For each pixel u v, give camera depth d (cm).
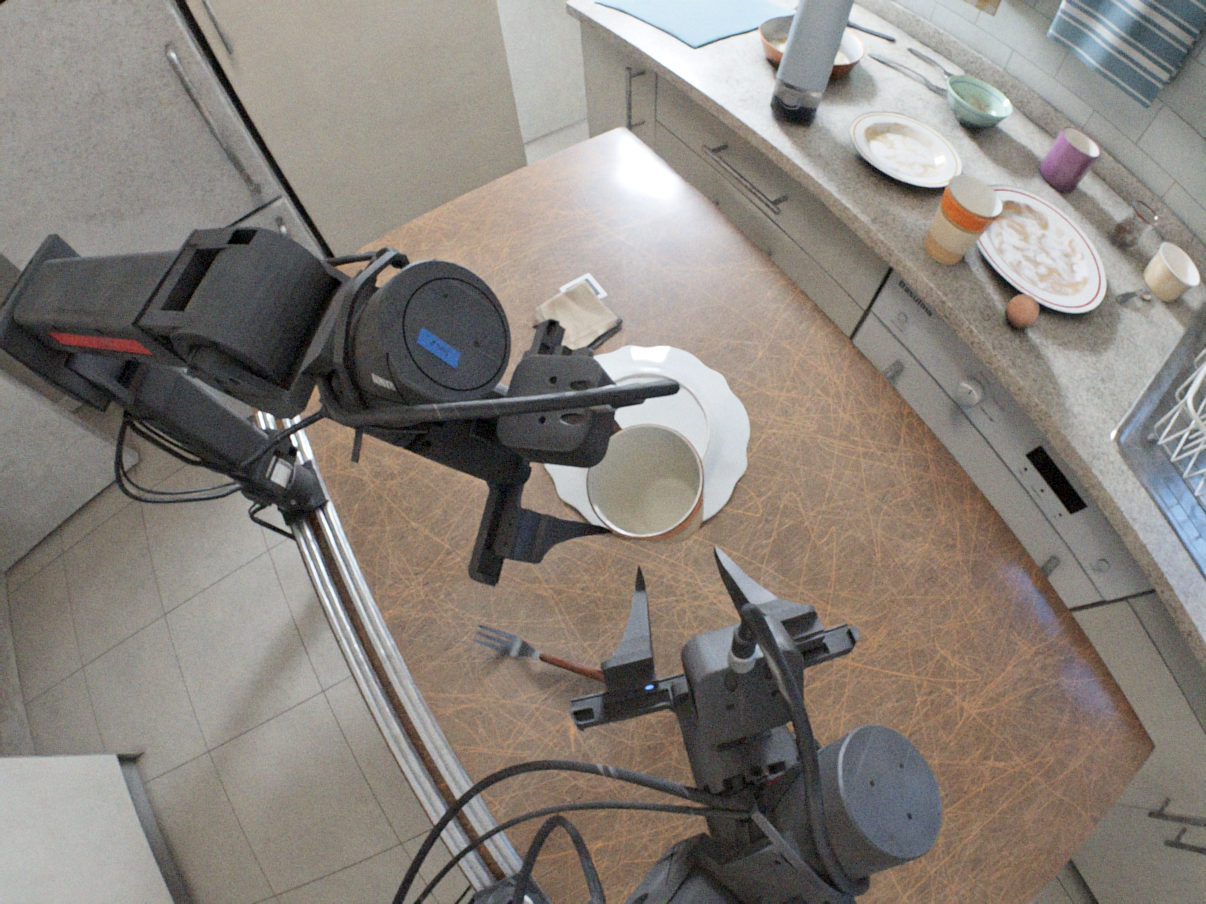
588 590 62.9
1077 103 73.5
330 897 102.2
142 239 92.9
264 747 119.2
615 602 62.2
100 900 69.1
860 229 71.4
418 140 125.3
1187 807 51.4
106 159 75.2
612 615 61.6
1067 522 63.0
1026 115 83.8
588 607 62.1
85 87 62.6
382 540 65.9
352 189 125.5
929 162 75.2
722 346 76.2
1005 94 85.1
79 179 73.8
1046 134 81.5
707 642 22.0
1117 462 53.7
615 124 121.9
